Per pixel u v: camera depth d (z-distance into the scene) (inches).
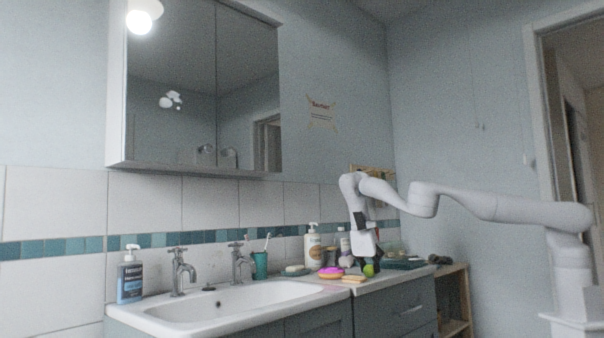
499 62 79.80
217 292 47.82
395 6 92.16
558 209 41.28
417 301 59.56
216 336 32.41
